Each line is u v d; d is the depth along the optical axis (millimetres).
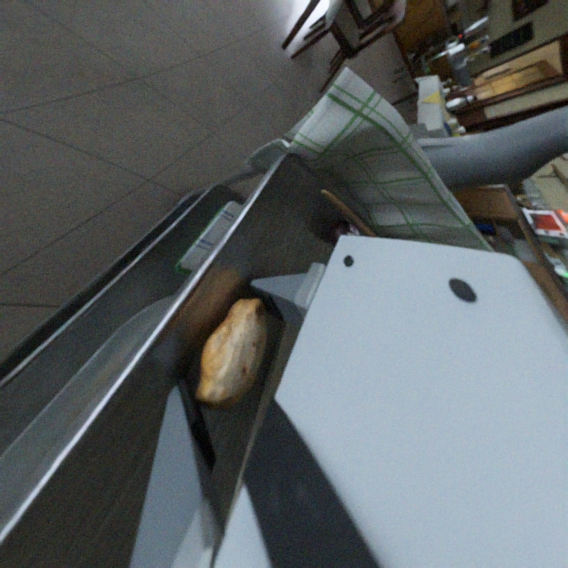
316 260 195
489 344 55
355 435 55
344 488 51
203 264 126
